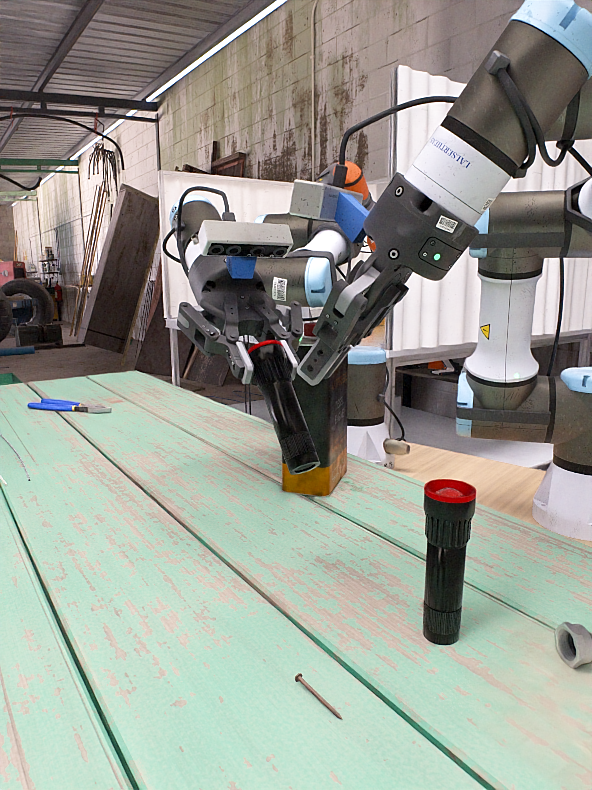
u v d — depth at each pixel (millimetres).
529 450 2547
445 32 3573
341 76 4448
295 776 299
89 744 320
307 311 936
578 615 438
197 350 5701
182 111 6908
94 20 5202
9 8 4785
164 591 483
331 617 444
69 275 12846
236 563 531
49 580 501
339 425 717
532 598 464
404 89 1549
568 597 464
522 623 430
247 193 3379
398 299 436
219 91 6089
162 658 396
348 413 920
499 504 793
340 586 489
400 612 449
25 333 8341
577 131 412
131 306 7570
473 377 704
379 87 4124
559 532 699
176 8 5063
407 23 3823
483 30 3343
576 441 684
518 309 643
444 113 1645
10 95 6495
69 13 4983
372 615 446
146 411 1140
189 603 465
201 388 5116
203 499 685
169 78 6653
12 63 6076
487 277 639
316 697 354
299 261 680
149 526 611
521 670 378
